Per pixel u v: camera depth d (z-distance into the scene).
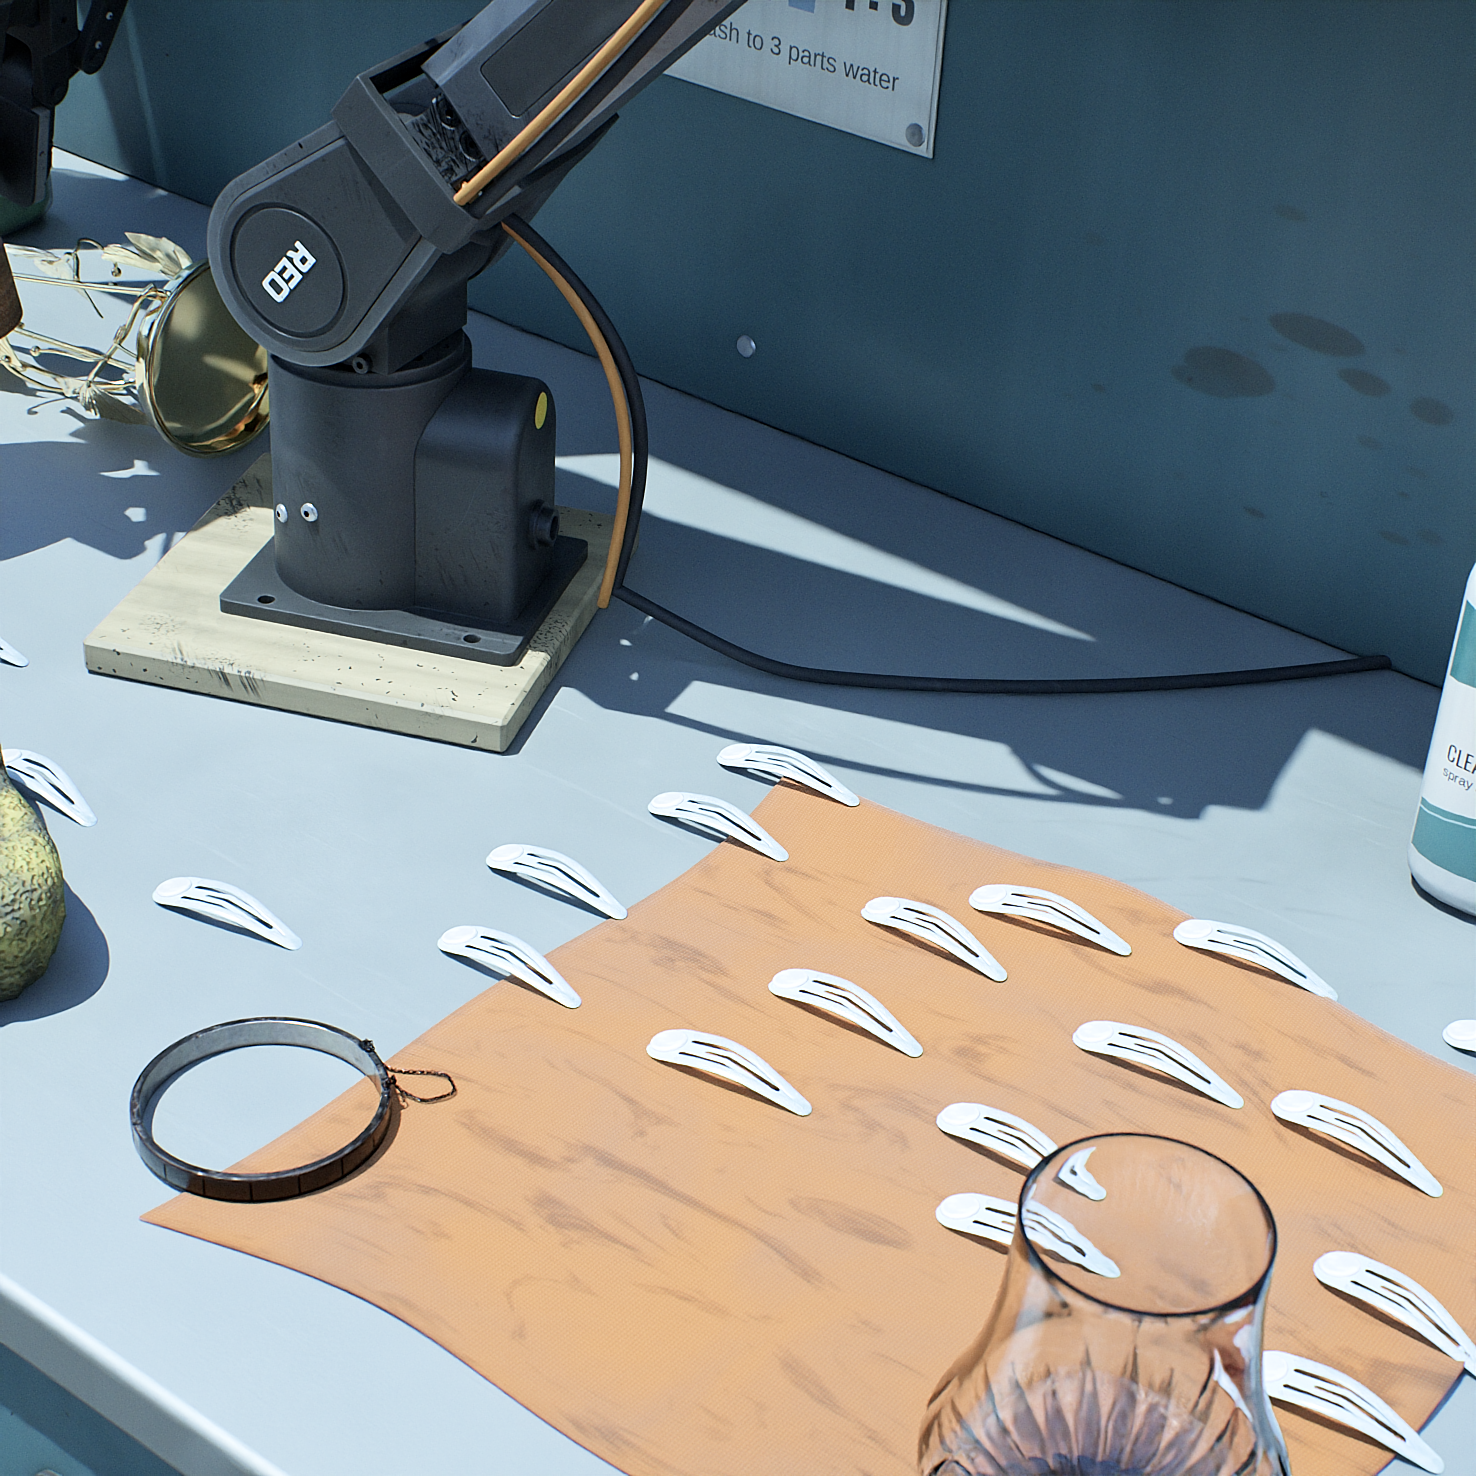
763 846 0.799
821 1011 0.741
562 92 0.721
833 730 0.863
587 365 1.080
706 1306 0.644
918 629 0.920
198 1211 0.661
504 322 1.111
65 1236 0.653
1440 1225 0.681
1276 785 0.850
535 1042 0.722
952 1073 0.722
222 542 0.918
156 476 0.982
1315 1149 0.704
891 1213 0.675
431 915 0.769
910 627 0.920
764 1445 0.608
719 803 0.813
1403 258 0.849
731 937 0.766
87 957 0.744
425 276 0.821
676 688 0.879
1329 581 0.913
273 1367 0.621
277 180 0.792
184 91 1.172
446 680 0.851
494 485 0.848
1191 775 0.852
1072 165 0.911
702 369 1.051
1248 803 0.841
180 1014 0.726
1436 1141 0.708
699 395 1.057
